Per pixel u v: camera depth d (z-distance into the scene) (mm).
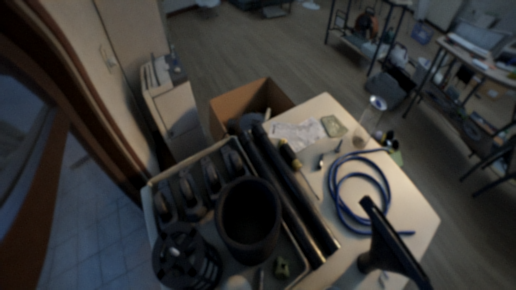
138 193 731
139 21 846
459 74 1437
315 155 589
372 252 352
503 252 922
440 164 1346
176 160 1206
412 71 2181
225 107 1080
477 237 981
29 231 198
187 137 1147
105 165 522
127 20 802
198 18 2841
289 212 449
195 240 300
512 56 986
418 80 1902
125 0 736
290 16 2898
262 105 1254
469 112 1810
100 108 530
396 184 535
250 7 2969
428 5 3387
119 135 641
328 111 703
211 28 2581
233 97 1069
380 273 399
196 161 552
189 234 304
